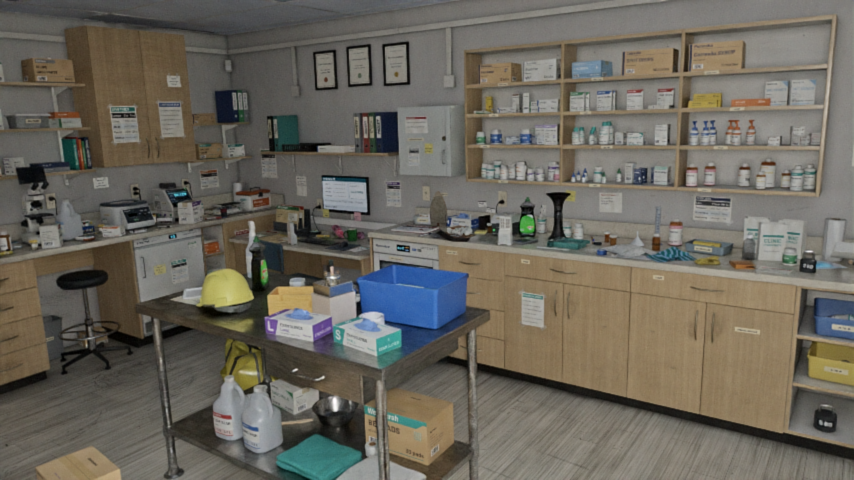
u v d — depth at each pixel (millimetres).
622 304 3546
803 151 3425
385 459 2238
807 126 3394
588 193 4176
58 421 3728
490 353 4124
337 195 5350
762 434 3314
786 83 3354
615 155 4020
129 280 4805
